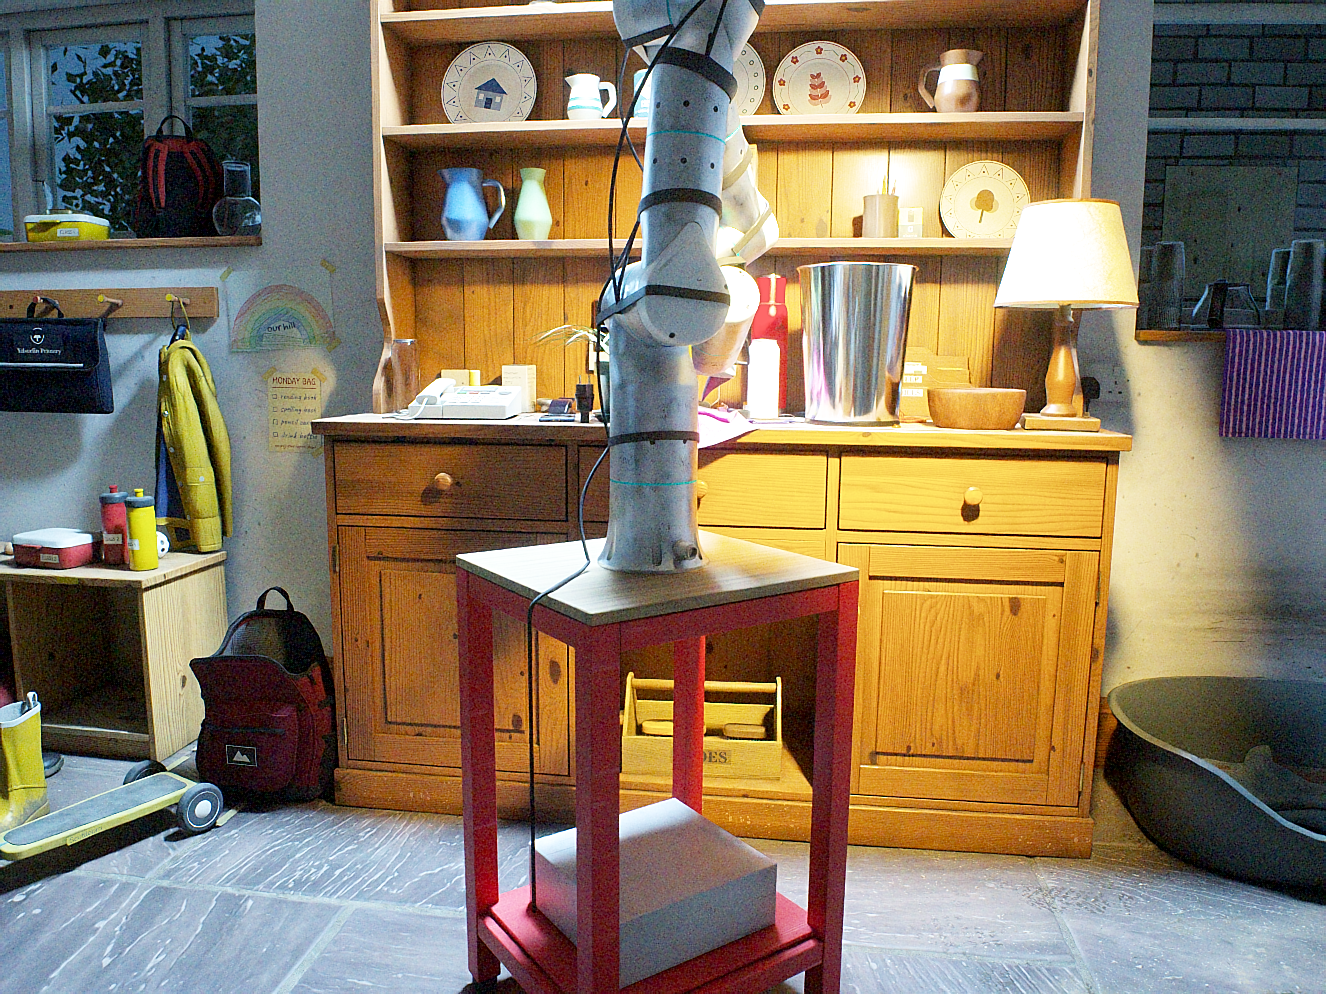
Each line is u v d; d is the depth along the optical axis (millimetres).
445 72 2300
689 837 1493
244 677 2057
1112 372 2193
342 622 2064
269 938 1622
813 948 1395
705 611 1195
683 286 1202
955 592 1885
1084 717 1877
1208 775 1783
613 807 1149
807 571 1325
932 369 2193
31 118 2859
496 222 2336
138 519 2290
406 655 2058
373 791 2101
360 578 2043
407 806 2095
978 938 1642
